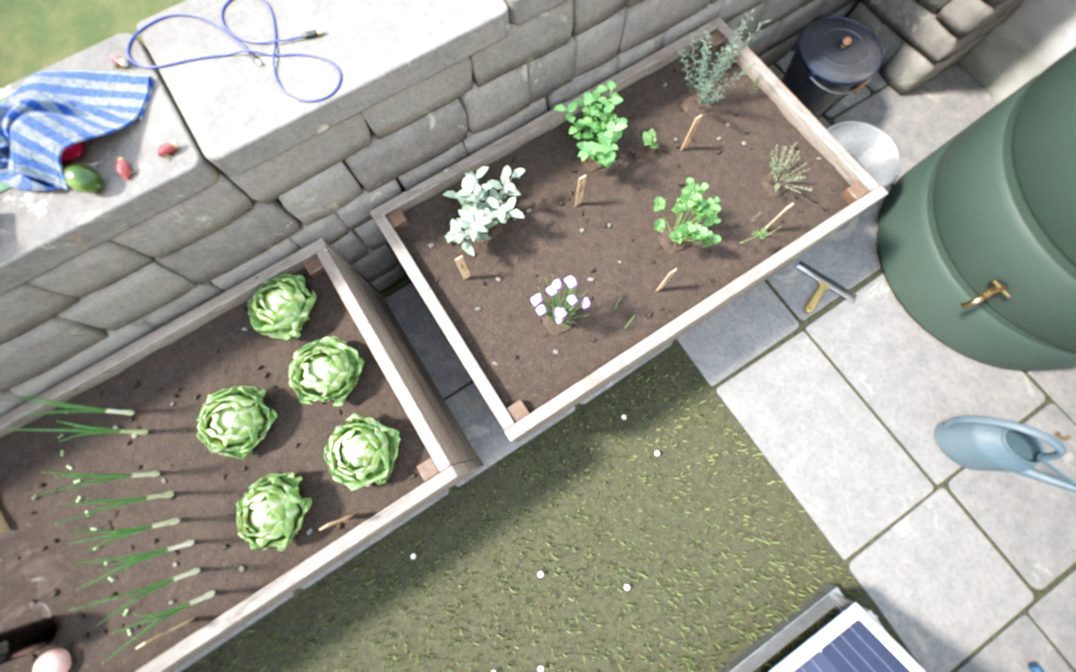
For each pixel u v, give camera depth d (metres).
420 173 1.227
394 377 1.101
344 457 1.007
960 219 1.344
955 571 1.426
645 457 1.525
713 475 1.508
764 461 1.517
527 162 1.290
